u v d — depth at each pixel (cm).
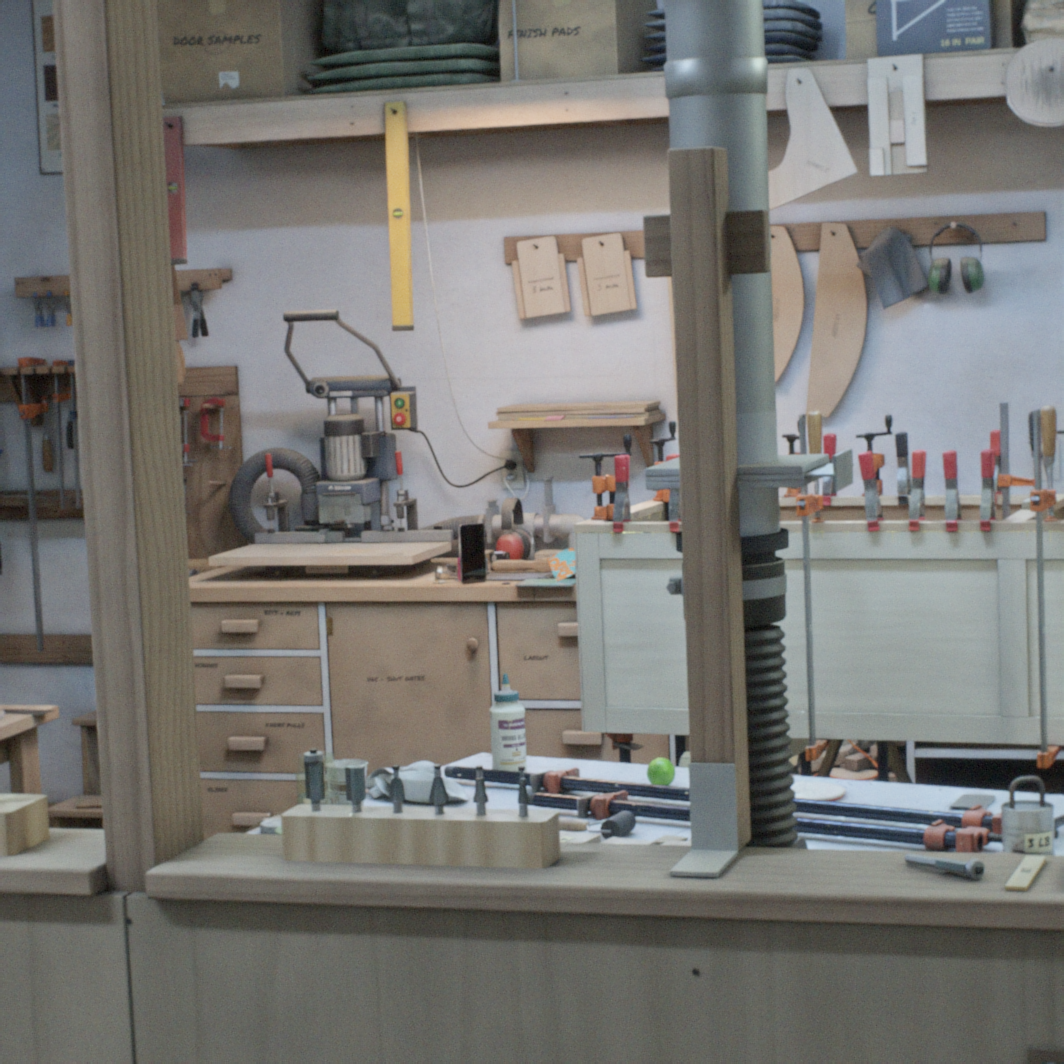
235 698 716.7
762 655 165.2
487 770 488.6
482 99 683.0
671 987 155.2
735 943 153.7
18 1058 169.4
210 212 775.8
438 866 162.0
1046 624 522.1
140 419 164.3
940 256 712.2
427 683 699.0
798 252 723.9
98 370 163.2
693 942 154.5
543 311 741.7
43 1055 168.8
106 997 166.9
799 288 720.5
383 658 702.0
